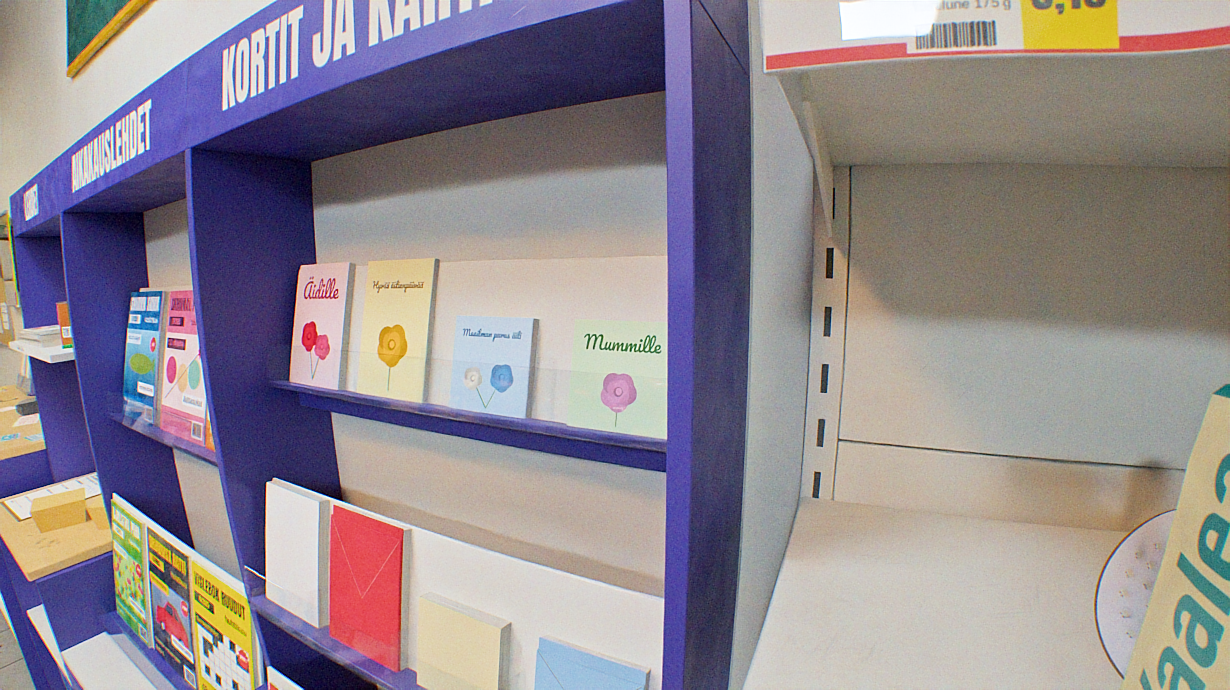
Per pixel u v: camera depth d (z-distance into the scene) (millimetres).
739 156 417
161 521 1113
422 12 378
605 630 458
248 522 672
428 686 526
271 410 703
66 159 837
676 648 364
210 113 539
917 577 331
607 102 514
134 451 1058
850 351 437
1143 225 318
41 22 1419
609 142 521
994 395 389
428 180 634
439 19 372
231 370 647
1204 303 304
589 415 481
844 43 167
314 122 532
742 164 428
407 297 602
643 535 575
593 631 463
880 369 428
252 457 678
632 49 384
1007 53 144
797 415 495
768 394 505
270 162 673
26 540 964
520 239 586
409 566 566
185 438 874
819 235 430
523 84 460
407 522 754
